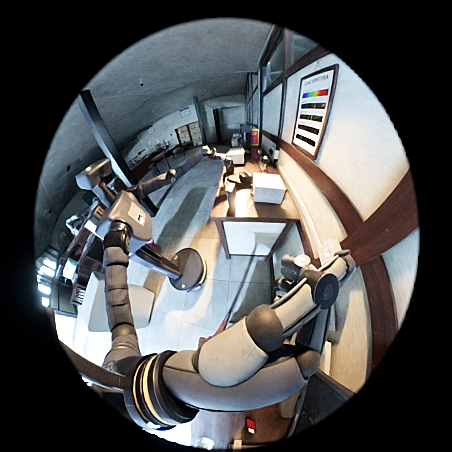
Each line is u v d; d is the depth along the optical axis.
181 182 2.886
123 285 0.207
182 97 2.413
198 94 2.605
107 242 0.210
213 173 2.857
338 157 0.206
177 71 0.609
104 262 0.183
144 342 0.760
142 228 0.433
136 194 0.461
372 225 0.106
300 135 0.411
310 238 0.468
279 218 0.569
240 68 0.647
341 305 0.191
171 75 0.681
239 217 0.612
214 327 0.914
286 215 0.571
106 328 0.362
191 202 2.172
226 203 0.692
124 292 0.201
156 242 1.687
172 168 4.080
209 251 1.458
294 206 0.605
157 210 2.244
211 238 1.576
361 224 0.146
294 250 0.656
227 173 0.955
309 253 0.447
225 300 1.076
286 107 0.451
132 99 0.924
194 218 1.872
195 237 1.627
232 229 0.800
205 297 1.116
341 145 0.172
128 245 0.295
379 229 0.083
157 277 1.307
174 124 4.846
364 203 0.136
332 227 0.299
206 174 2.892
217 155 0.620
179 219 1.924
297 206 0.613
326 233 0.338
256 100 1.267
